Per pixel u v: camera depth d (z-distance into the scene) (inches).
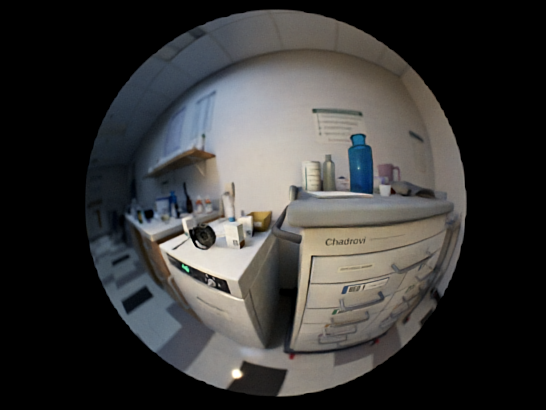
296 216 6.70
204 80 30.62
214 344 13.11
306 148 27.79
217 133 32.82
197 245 15.51
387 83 13.82
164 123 40.31
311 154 27.76
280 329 21.72
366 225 5.96
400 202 5.30
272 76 25.38
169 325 12.02
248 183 32.84
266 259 18.81
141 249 22.39
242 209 34.55
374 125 21.60
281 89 25.94
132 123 25.25
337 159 26.39
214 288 10.57
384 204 5.47
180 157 27.07
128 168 76.89
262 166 31.16
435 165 13.09
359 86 19.37
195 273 10.95
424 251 4.53
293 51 20.43
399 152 20.55
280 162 29.90
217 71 28.13
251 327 10.99
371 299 6.68
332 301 7.62
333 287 7.40
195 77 26.46
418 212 4.42
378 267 6.29
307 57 20.40
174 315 17.52
